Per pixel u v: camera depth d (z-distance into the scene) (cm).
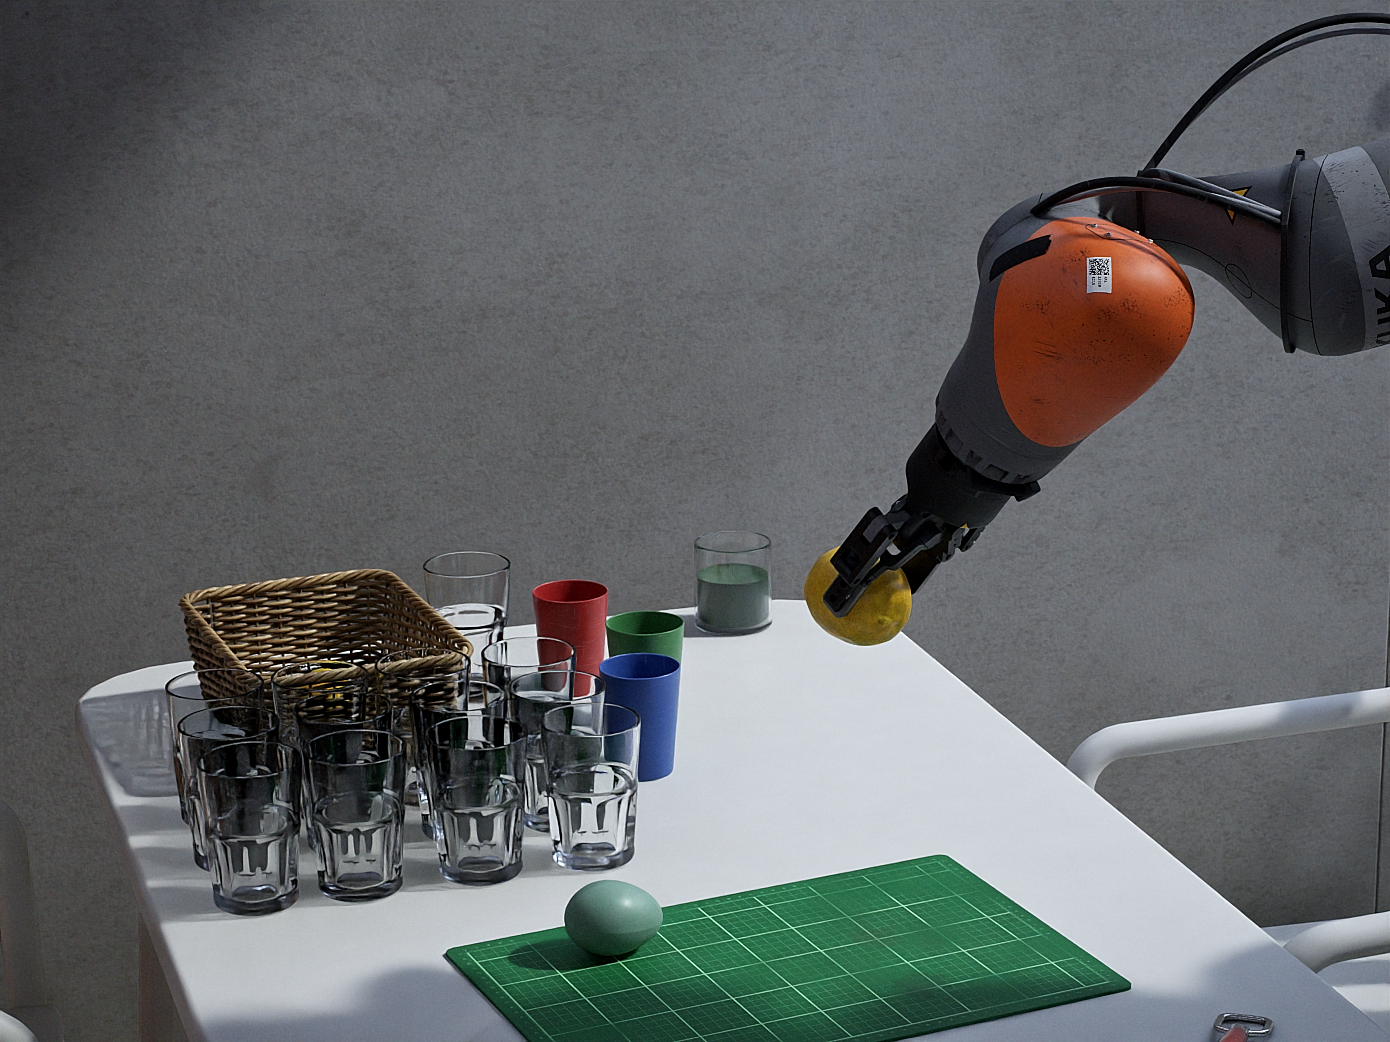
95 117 350.0
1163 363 216.6
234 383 362.3
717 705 310.3
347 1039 239.9
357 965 252.8
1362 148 218.8
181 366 360.0
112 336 356.8
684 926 258.4
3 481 357.5
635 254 372.3
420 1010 244.6
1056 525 397.7
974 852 273.5
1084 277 213.0
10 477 357.6
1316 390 403.5
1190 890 264.9
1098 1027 240.1
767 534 386.5
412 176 362.1
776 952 253.3
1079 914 260.4
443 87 360.5
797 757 296.2
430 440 370.9
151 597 366.0
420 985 249.0
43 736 366.5
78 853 371.4
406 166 361.6
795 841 276.4
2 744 365.4
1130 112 386.0
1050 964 250.4
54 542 361.0
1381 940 275.4
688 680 317.5
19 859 313.5
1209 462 401.7
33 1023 311.9
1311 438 405.0
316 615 316.2
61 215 351.7
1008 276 217.6
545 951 254.1
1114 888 265.5
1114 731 323.5
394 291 365.0
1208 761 413.0
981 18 377.2
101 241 353.7
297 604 315.2
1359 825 422.4
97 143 350.8
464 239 365.8
